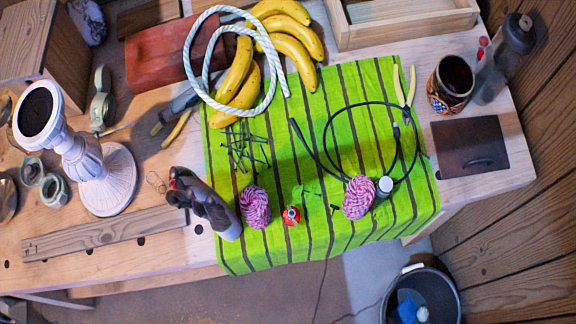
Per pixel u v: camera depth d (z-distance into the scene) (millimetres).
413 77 848
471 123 824
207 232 775
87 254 763
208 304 1566
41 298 1160
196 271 1360
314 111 840
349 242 844
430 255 1604
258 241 766
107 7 938
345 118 835
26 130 526
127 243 770
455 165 798
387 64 871
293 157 813
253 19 842
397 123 820
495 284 1090
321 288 1579
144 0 938
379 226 781
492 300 1116
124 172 786
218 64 852
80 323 1536
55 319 1537
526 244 900
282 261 899
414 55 878
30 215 787
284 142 822
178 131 825
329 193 792
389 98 847
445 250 1469
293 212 724
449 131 820
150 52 827
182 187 554
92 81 876
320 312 1552
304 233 769
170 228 764
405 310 1512
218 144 823
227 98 809
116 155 796
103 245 761
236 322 1545
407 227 845
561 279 753
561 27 640
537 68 753
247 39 829
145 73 806
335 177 796
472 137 815
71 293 1334
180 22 838
